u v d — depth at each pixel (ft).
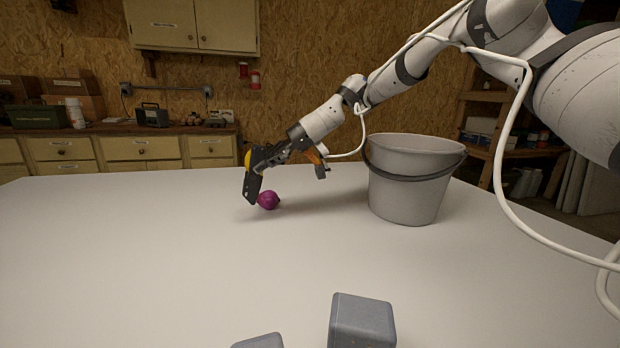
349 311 1.048
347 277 1.668
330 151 8.983
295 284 1.591
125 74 6.650
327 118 1.948
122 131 5.344
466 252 1.981
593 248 2.095
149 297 1.453
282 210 2.566
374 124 9.046
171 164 5.904
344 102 2.143
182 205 2.596
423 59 1.361
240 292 1.513
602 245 2.143
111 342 1.191
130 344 1.185
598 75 0.591
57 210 2.402
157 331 1.253
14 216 2.267
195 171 3.659
